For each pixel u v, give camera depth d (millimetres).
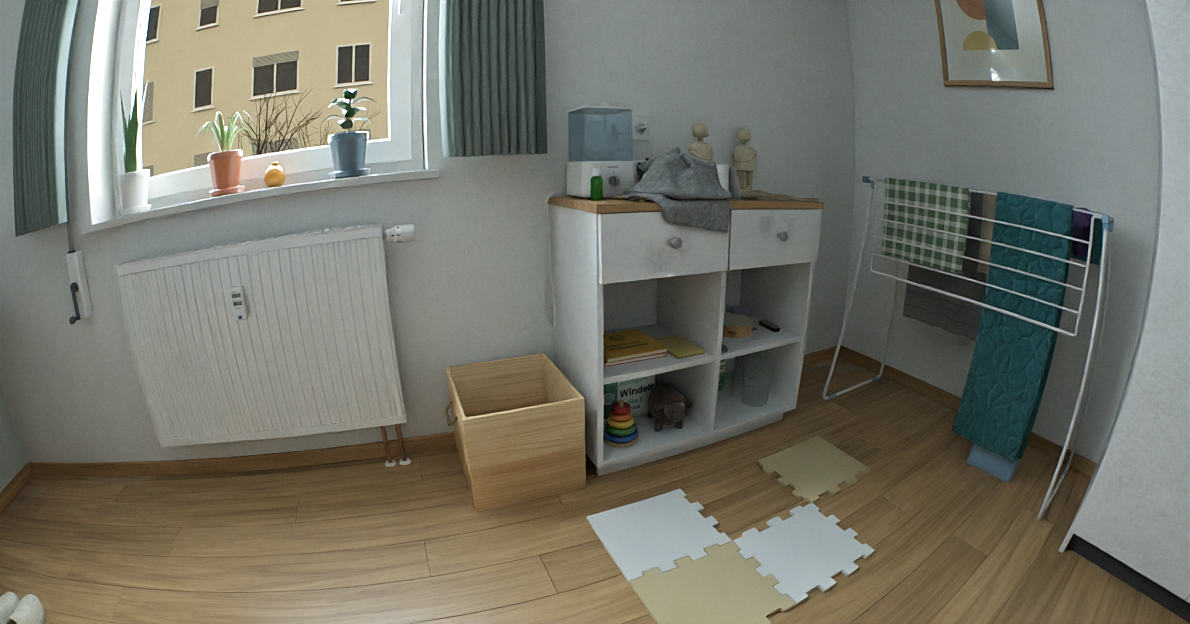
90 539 775
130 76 978
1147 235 667
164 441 1109
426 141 1337
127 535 860
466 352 1525
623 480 1386
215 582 823
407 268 1394
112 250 996
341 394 1314
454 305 1475
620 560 1047
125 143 952
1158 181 585
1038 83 970
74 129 832
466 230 1432
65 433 989
